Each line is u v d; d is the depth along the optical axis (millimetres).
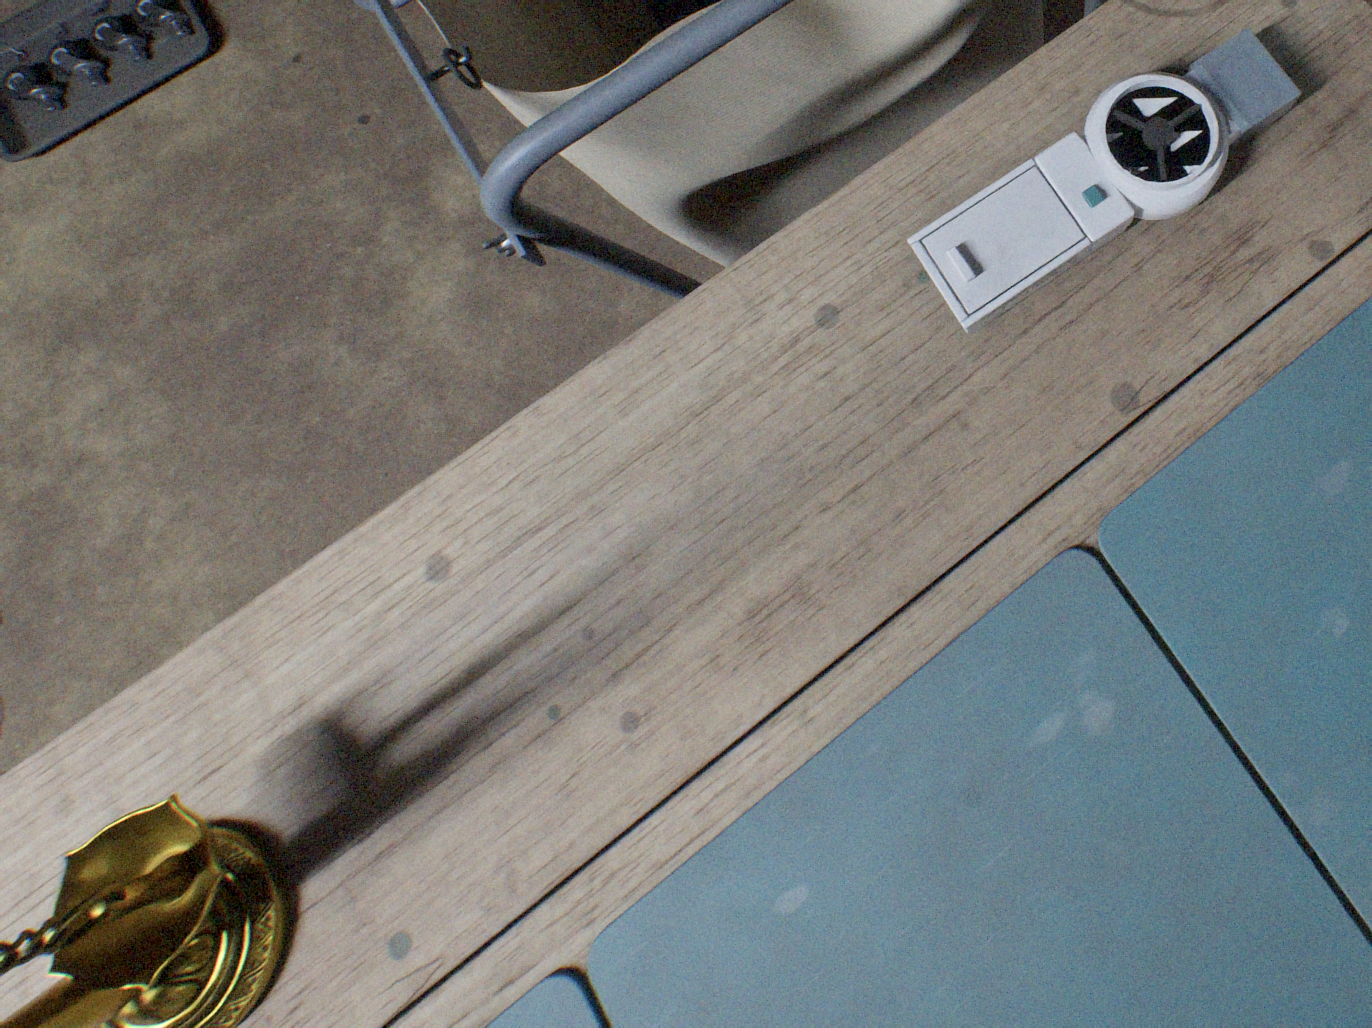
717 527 397
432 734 374
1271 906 353
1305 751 368
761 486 402
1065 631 381
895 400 413
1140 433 408
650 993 346
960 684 376
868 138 977
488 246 520
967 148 447
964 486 402
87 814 367
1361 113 452
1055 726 371
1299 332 421
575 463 405
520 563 393
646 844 363
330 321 1240
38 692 1110
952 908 353
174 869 327
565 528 397
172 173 1301
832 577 391
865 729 371
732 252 924
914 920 352
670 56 481
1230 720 372
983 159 446
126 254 1267
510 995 349
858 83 749
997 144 448
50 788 369
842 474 403
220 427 1200
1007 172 444
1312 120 451
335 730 375
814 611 387
